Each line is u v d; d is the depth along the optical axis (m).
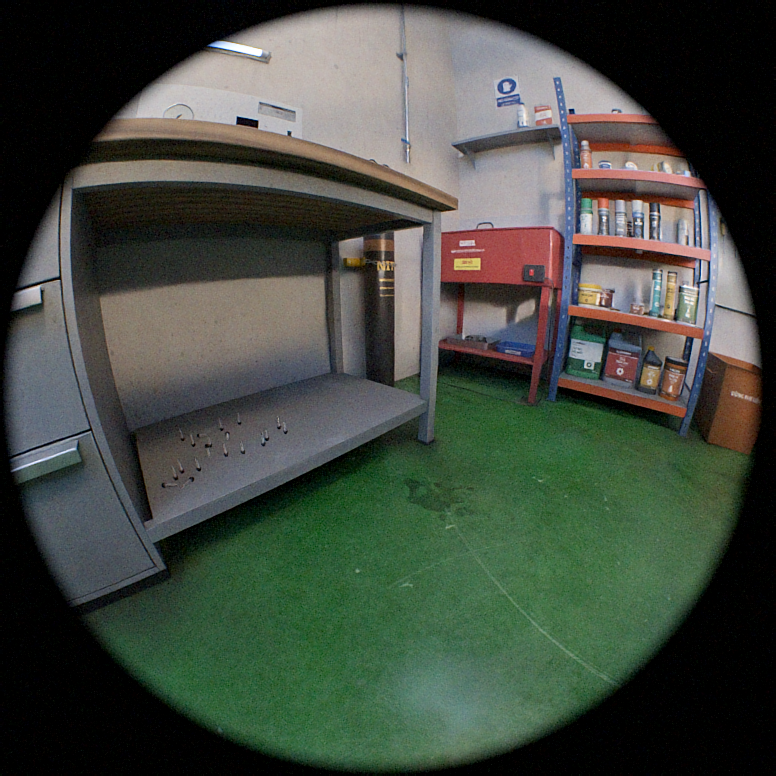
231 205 0.679
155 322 0.826
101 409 0.394
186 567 0.541
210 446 0.725
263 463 0.669
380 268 1.296
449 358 2.274
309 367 1.347
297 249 1.156
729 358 0.950
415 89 1.351
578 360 1.420
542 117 1.222
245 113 0.669
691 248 0.809
